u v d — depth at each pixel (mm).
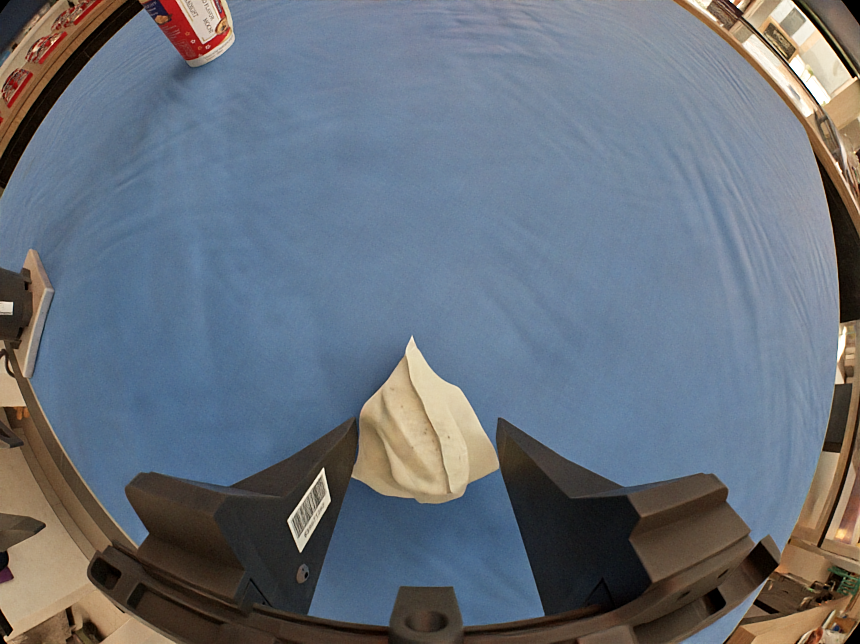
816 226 172
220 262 143
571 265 147
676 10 222
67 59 308
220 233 145
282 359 137
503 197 151
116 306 137
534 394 138
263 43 169
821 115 297
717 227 156
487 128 157
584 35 180
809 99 328
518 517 91
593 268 147
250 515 50
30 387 124
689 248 152
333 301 142
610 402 139
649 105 170
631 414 138
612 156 159
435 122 157
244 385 135
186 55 149
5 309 91
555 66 169
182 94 161
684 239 153
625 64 177
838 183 228
